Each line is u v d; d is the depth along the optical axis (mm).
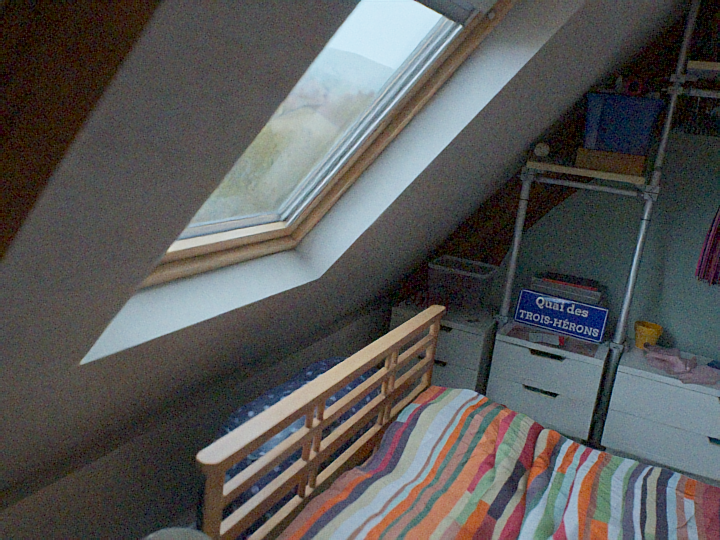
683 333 3653
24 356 1299
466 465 2066
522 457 2229
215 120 1068
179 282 1969
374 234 2585
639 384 3270
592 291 3593
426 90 2171
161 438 2427
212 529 1462
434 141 2239
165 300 1877
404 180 2311
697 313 3605
